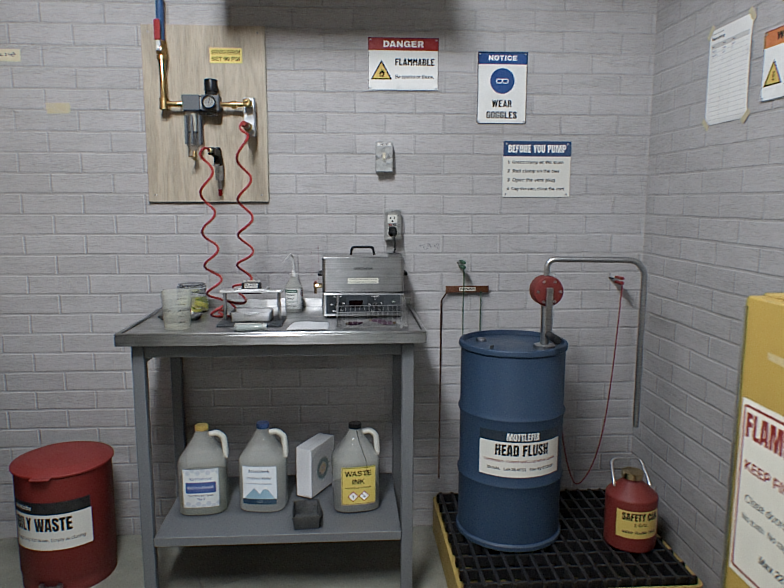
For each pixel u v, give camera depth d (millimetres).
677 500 2237
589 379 2544
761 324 1035
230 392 2462
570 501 2492
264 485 2173
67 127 2289
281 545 2444
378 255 2222
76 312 2383
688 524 2165
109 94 2282
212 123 2303
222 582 2207
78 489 2113
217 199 2341
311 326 2010
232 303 2130
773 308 1005
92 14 2241
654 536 2131
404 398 2010
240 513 2183
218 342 1907
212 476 2153
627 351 2537
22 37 2238
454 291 2436
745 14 1835
